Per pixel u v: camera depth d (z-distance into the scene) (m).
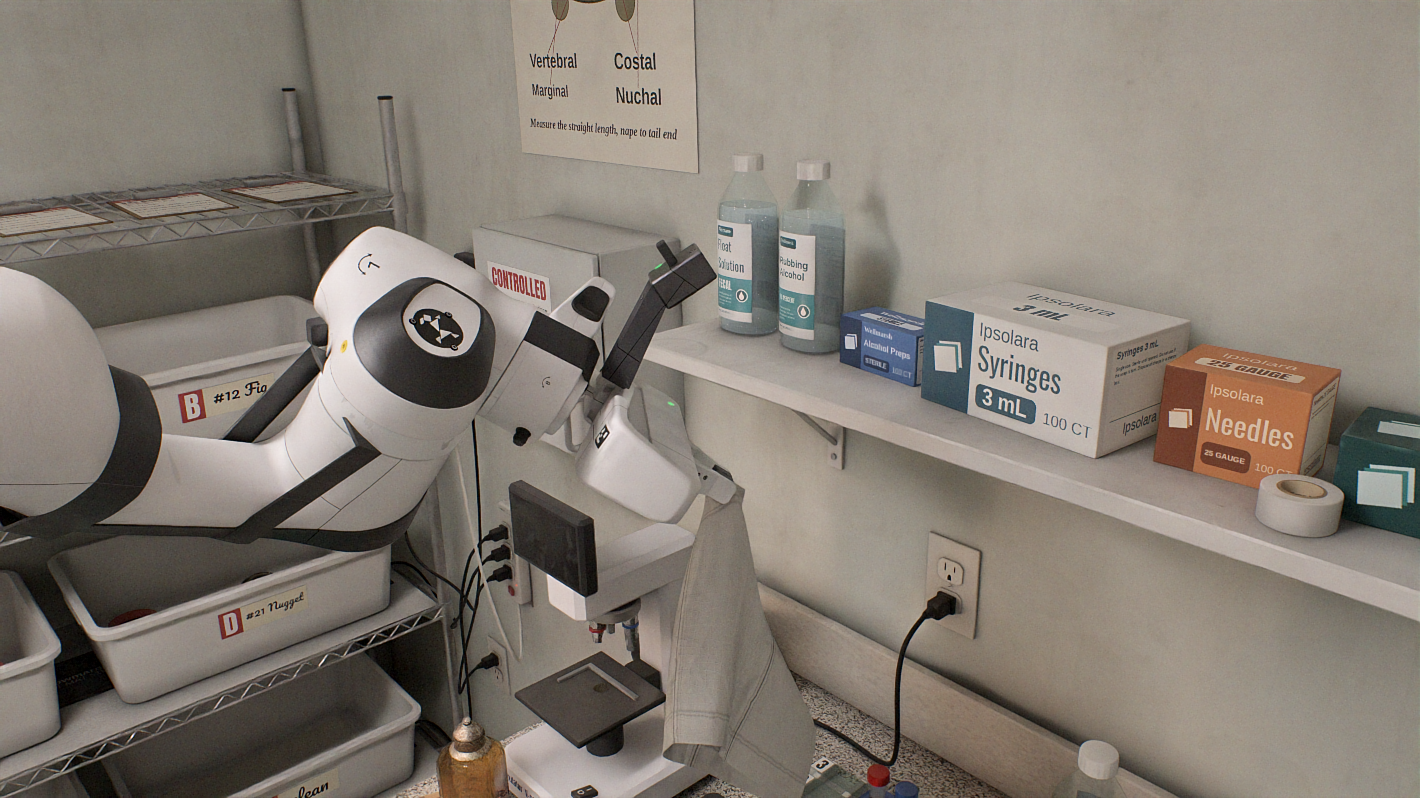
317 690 2.444
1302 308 0.859
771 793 0.885
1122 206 0.952
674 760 0.840
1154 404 0.878
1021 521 1.118
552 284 1.413
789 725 0.867
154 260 2.065
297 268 2.262
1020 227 1.035
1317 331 0.855
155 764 2.223
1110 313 0.903
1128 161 0.938
